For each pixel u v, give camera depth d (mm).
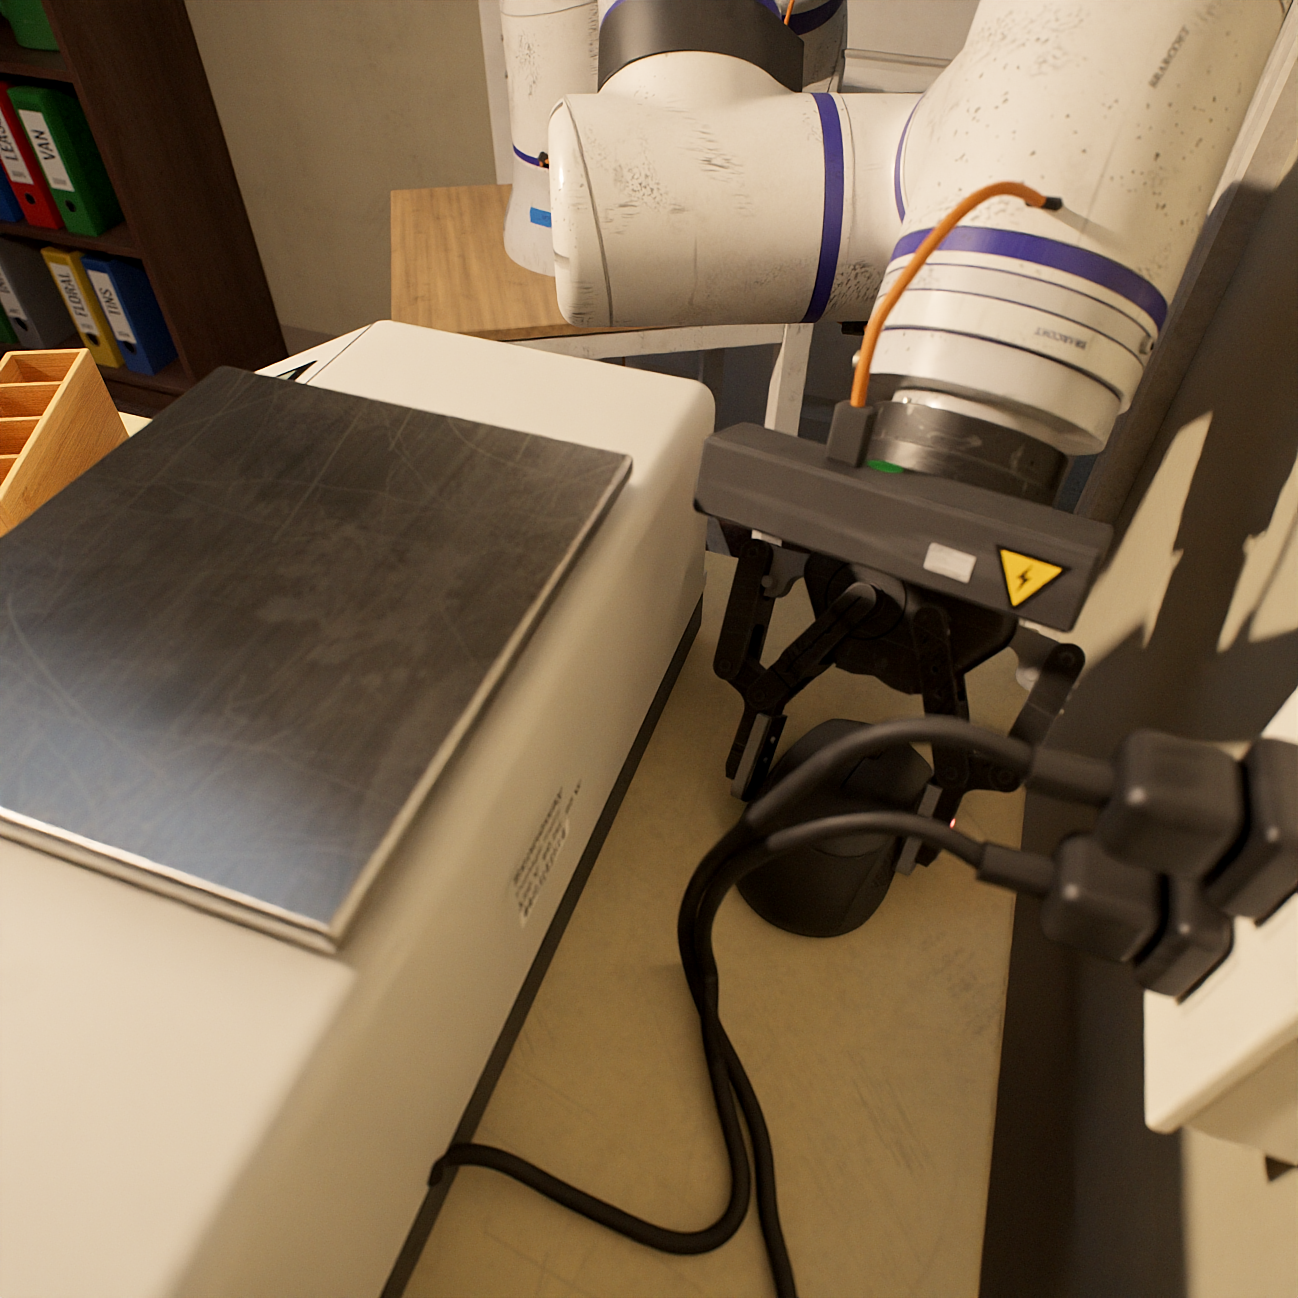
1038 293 303
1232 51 296
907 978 357
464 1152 290
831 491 286
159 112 1754
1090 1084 376
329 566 266
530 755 265
